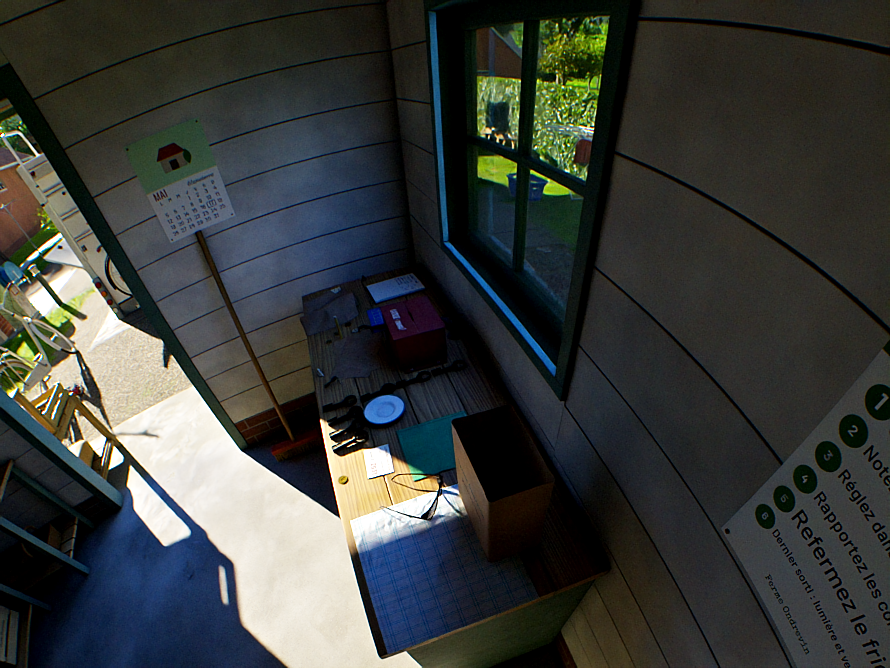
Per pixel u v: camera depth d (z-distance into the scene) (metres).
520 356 0.962
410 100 0.835
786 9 0.113
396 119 0.990
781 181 0.214
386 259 1.563
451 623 0.855
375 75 0.810
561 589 0.895
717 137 0.237
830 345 0.261
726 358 0.390
